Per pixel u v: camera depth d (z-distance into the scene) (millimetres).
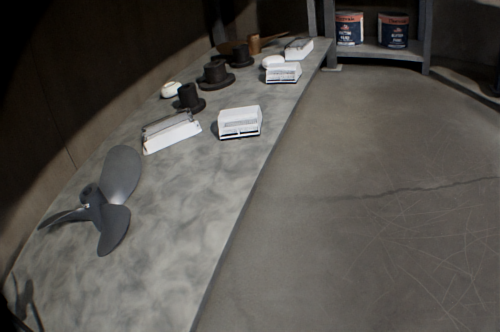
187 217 590
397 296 636
